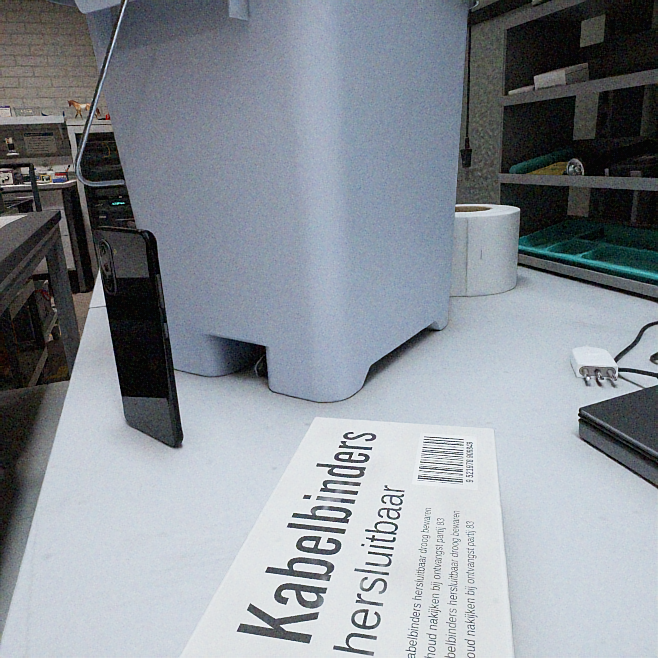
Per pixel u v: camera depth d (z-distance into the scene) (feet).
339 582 0.651
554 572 0.853
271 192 1.330
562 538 0.925
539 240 3.081
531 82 2.932
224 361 1.674
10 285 3.059
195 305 1.604
